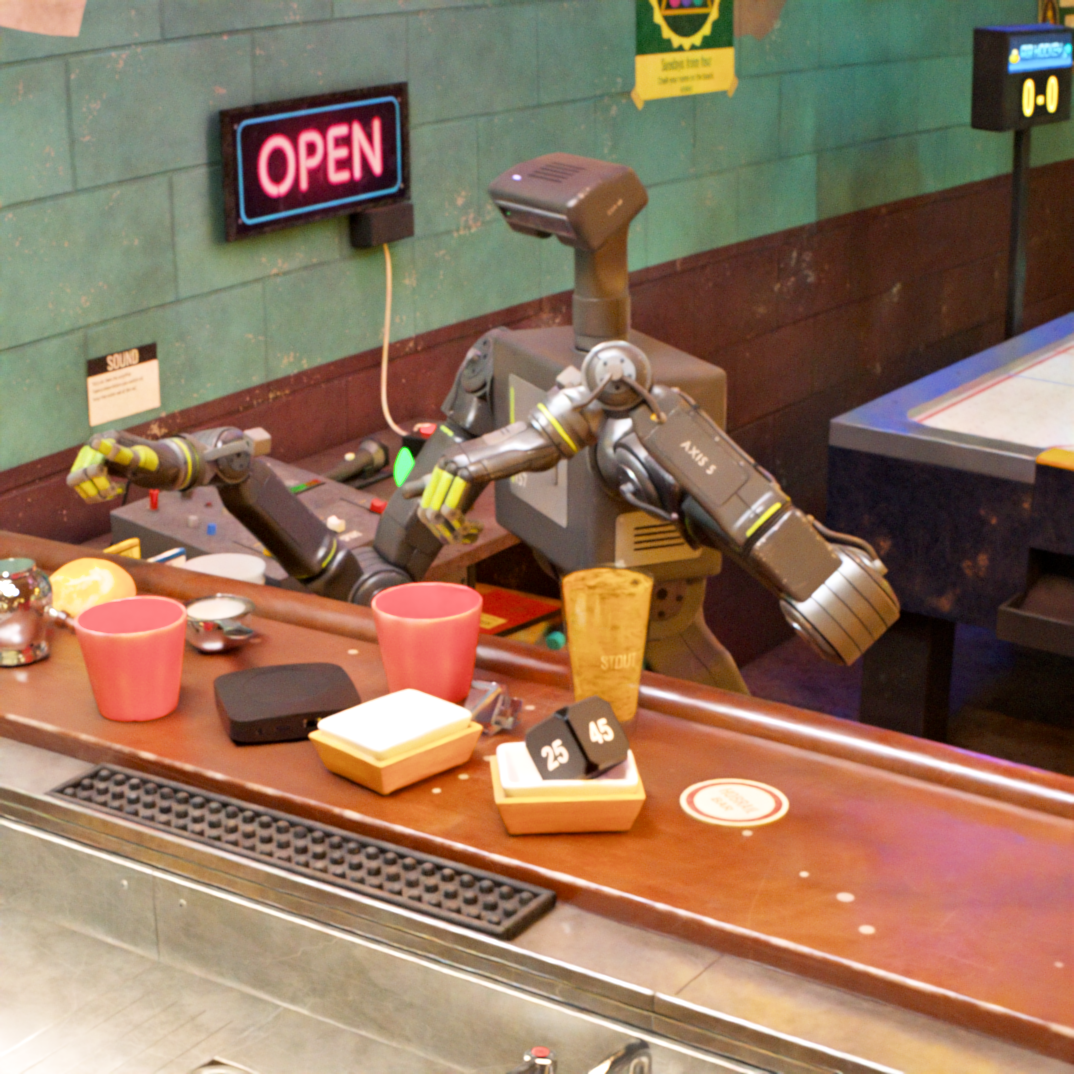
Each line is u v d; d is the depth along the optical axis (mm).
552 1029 1861
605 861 1714
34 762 1990
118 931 2174
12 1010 2070
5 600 2098
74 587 2232
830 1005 1552
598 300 2222
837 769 1864
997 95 4269
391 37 3296
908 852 1716
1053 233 6042
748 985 1581
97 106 2824
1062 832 1744
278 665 2038
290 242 3252
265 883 1744
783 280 4657
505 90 3593
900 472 3949
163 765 1925
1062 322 4892
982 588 3946
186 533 2862
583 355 2253
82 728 1994
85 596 2226
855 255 4934
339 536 2901
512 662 2077
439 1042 1954
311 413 3422
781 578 1868
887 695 4318
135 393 3069
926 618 4186
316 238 3300
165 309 3068
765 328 4645
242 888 1764
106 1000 2082
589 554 2241
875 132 4855
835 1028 1523
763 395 4723
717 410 2206
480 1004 1902
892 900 1642
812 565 1864
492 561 3673
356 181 3291
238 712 1938
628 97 3923
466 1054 1939
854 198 4850
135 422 3090
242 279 3187
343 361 3450
